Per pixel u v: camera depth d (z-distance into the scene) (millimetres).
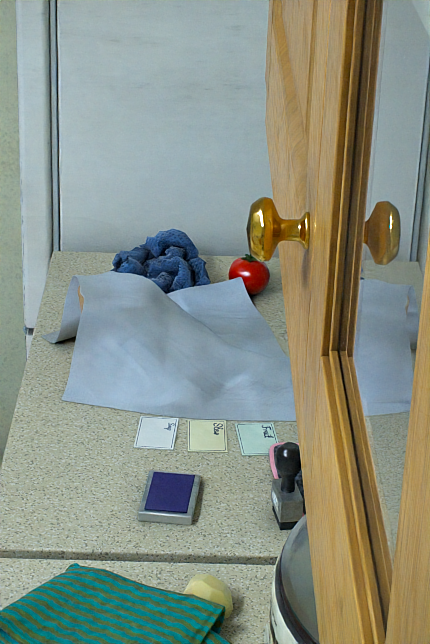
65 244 2314
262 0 2144
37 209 2289
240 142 2240
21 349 3127
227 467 1730
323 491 651
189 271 2138
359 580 529
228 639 1443
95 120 2224
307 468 762
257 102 2212
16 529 1601
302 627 1227
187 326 1892
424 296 385
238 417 1832
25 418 1817
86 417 1824
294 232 770
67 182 2268
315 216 735
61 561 1550
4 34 2826
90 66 2187
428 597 365
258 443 1779
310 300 749
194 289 2120
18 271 3047
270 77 1225
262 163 2255
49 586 1448
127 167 2258
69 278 2194
